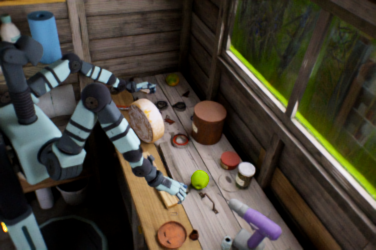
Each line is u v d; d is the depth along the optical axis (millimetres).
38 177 1194
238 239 1238
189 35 2030
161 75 2121
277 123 1279
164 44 2061
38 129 1157
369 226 953
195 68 2055
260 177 1475
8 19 1485
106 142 2396
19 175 1974
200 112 1600
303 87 1143
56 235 1877
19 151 1091
